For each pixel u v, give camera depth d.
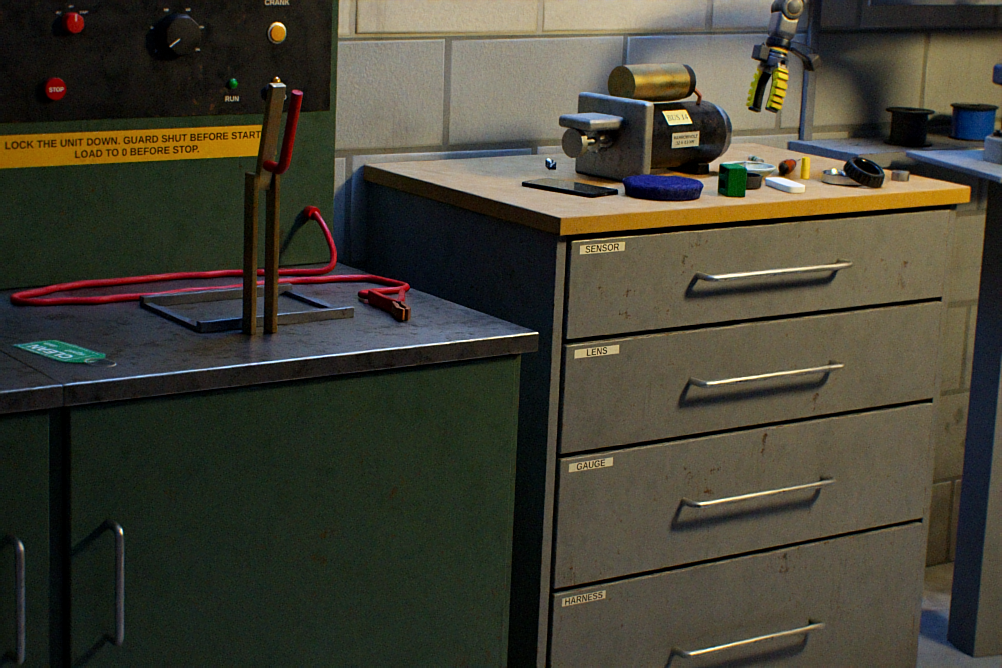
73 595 2.898
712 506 3.685
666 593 3.717
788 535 3.857
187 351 3.024
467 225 3.644
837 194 3.762
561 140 4.132
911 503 4.023
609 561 3.629
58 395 2.813
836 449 3.882
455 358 3.161
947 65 4.676
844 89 4.520
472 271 3.644
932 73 4.655
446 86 3.959
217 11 3.484
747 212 3.628
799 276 3.745
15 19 3.294
